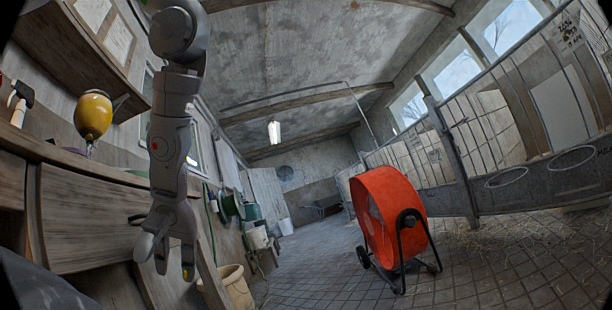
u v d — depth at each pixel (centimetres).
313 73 273.7
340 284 124.1
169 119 18.1
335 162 642.6
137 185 29.4
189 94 18.9
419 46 267.8
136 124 76.0
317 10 161.4
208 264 52.0
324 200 541.3
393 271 106.1
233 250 181.5
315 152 641.3
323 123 497.1
